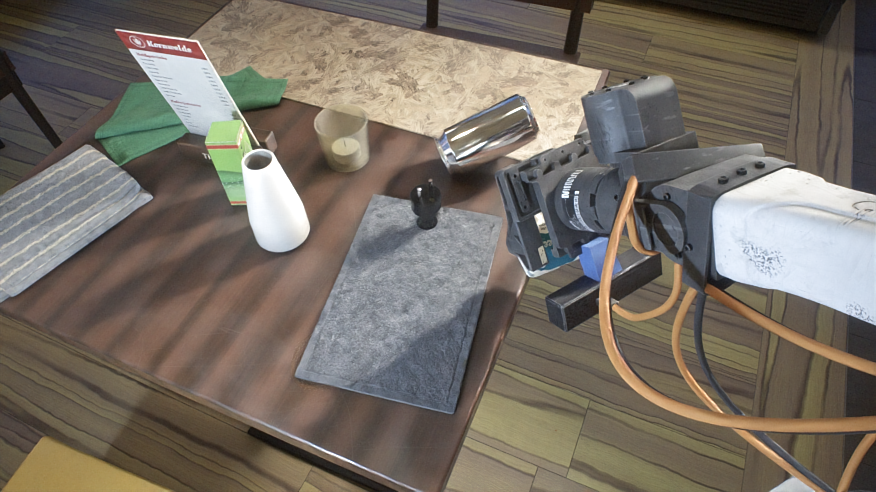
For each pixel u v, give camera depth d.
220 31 1.036
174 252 0.736
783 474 1.270
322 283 0.701
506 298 0.681
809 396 1.376
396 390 0.611
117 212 0.769
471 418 0.604
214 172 0.822
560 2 1.379
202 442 1.351
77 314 0.684
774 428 0.274
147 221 0.769
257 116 0.893
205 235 0.752
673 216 0.384
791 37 2.263
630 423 1.350
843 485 0.432
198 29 1.046
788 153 1.873
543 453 1.314
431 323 0.658
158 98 0.925
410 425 0.592
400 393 0.609
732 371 1.421
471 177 0.801
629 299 1.555
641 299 1.554
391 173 0.810
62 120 2.077
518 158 0.818
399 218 0.754
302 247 0.735
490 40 1.496
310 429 0.592
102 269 0.723
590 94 0.451
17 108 2.128
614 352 0.335
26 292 0.705
